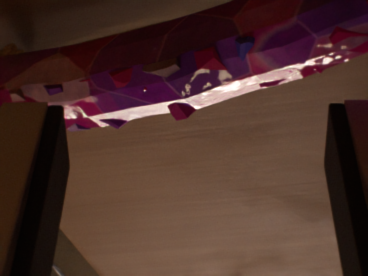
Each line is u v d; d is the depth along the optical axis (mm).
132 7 155
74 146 188
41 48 166
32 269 101
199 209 199
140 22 158
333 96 165
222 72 138
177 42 139
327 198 189
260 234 203
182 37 139
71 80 146
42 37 164
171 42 139
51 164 115
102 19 158
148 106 145
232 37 134
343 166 113
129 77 142
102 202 202
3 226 102
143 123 179
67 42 164
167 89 141
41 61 151
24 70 152
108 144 186
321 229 198
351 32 131
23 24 162
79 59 147
